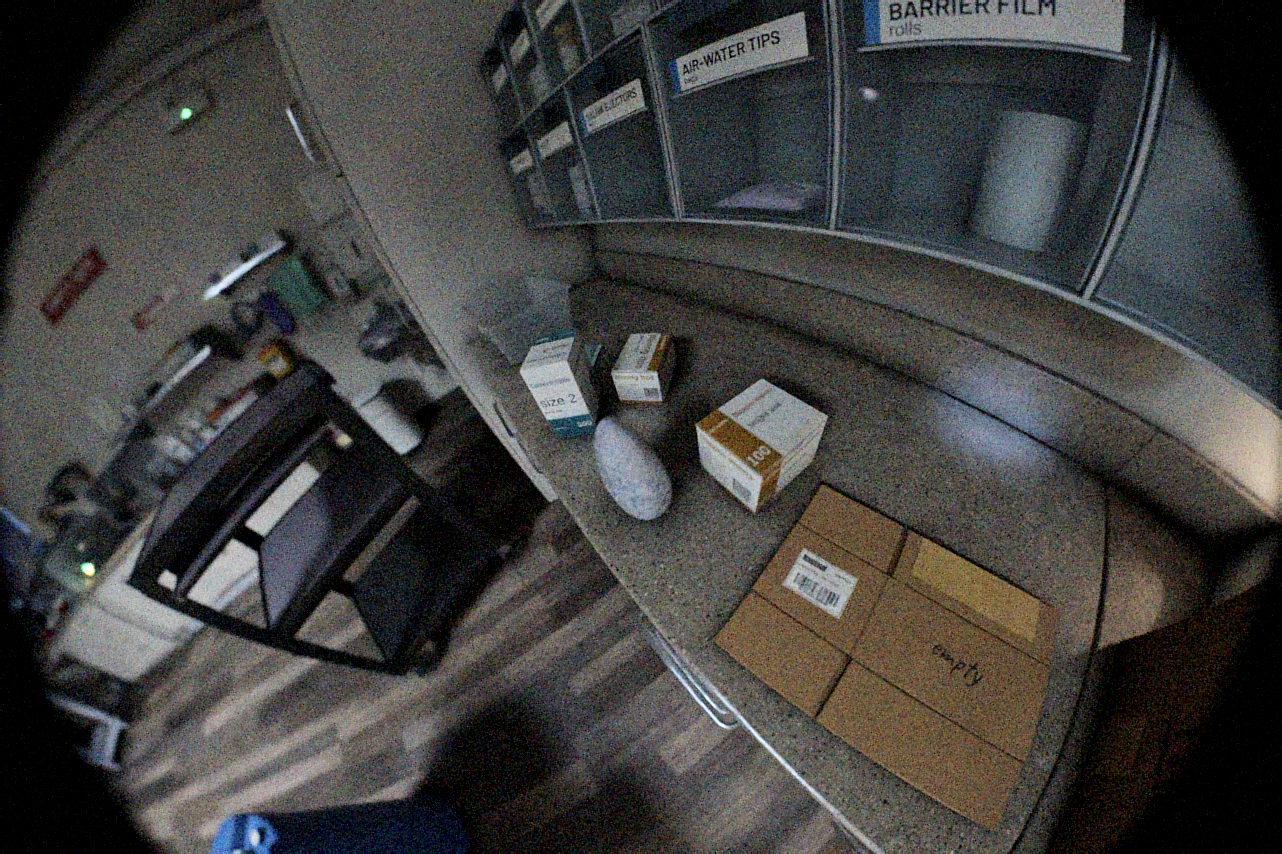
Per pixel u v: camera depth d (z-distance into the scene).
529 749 0.703
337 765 0.599
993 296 0.236
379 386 1.728
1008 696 0.107
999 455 0.247
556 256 0.842
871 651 0.172
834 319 0.426
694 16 0.151
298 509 0.805
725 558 0.266
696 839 0.459
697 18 0.152
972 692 0.122
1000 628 0.142
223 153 0.684
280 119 0.802
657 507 0.272
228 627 0.352
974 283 0.248
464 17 0.372
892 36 0.094
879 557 0.220
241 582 1.251
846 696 0.156
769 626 0.209
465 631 1.036
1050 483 0.200
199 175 0.645
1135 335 0.114
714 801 0.532
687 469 0.349
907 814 0.086
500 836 0.489
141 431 0.796
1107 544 0.133
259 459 0.441
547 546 1.278
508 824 0.520
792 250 0.433
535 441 0.438
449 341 0.772
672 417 0.415
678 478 0.342
